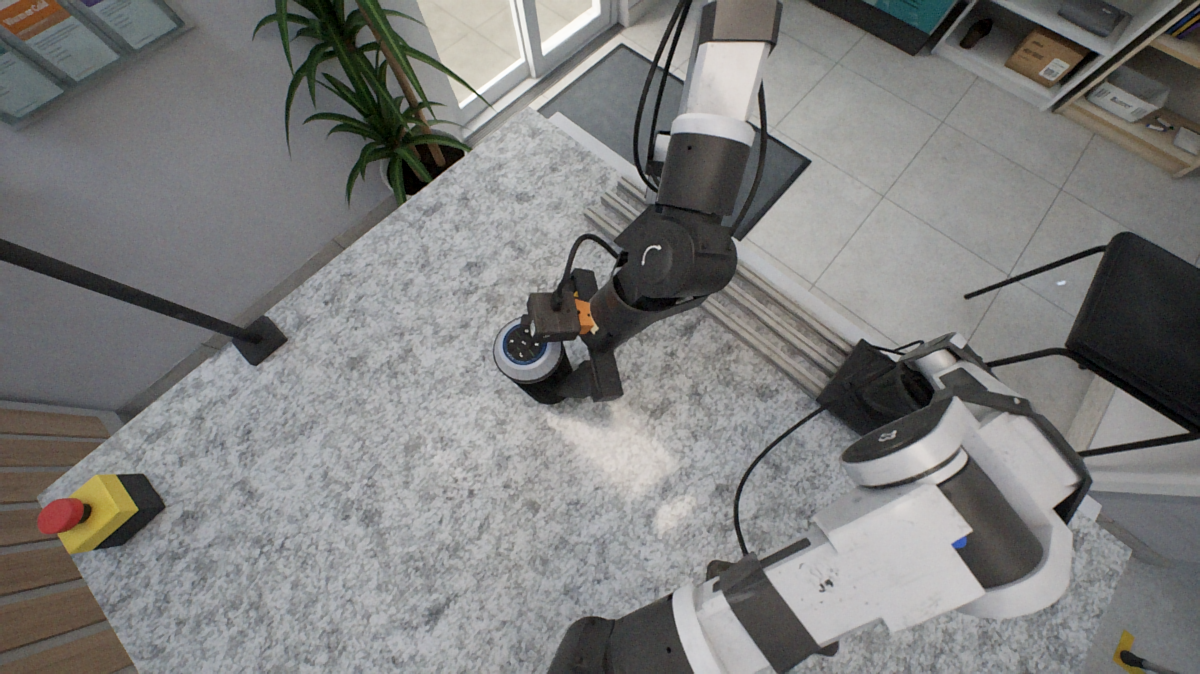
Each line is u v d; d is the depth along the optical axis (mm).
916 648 459
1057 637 462
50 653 708
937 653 458
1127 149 1730
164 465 523
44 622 734
